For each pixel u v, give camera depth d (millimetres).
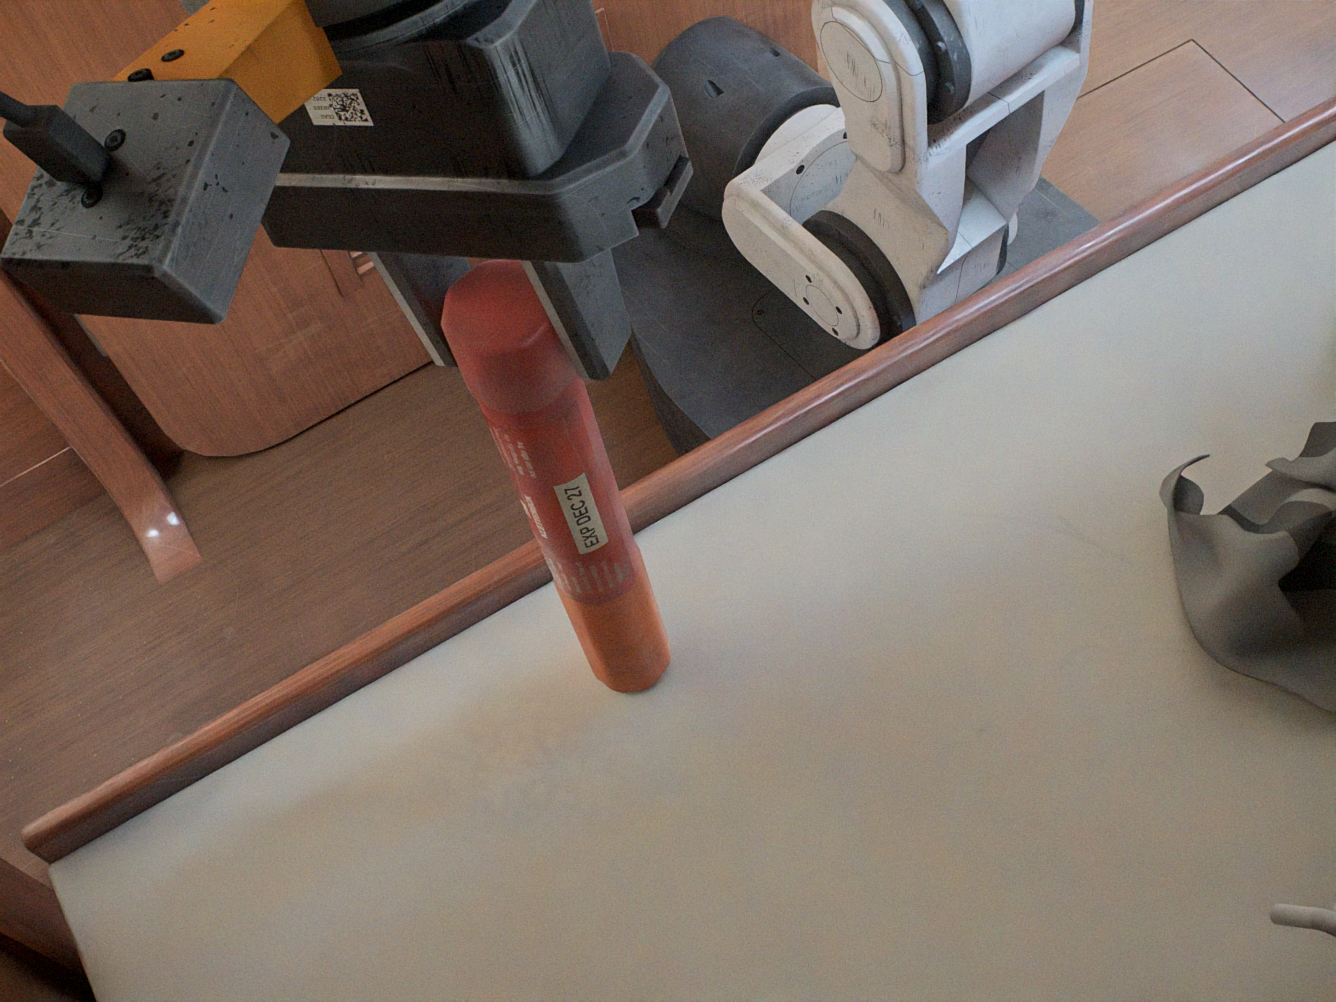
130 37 1260
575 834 598
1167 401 657
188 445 1674
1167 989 542
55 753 1612
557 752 615
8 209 1324
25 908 624
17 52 1213
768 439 658
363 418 1769
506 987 572
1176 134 1825
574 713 623
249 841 613
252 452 1766
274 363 1649
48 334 1486
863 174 1295
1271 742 580
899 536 642
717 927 574
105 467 1660
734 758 605
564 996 568
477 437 1737
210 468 1763
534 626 643
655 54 1592
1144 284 687
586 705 624
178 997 585
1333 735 578
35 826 607
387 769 621
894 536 643
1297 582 604
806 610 632
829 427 672
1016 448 655
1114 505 637
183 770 619
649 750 611
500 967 576
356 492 1722
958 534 639
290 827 614
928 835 581
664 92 375
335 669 626
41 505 1723
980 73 1070
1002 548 634
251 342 1608
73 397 1560
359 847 606
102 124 293
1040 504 641
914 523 644
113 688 1641
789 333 1544
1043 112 1191
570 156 365
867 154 1161
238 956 590
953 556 635
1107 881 563
